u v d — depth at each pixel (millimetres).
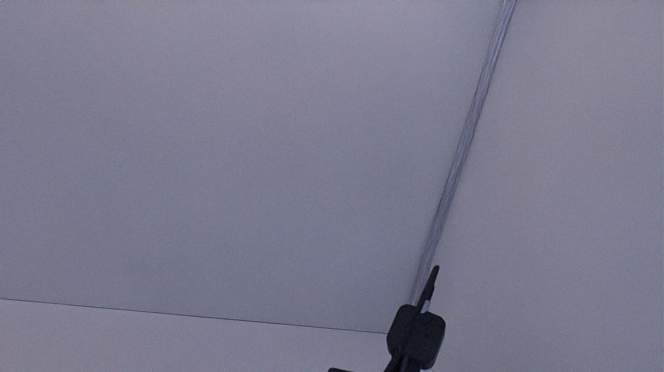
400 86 1175
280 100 1102
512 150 1097
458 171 1263
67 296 1082
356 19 1102
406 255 1308
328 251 1238
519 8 1164
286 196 1167
